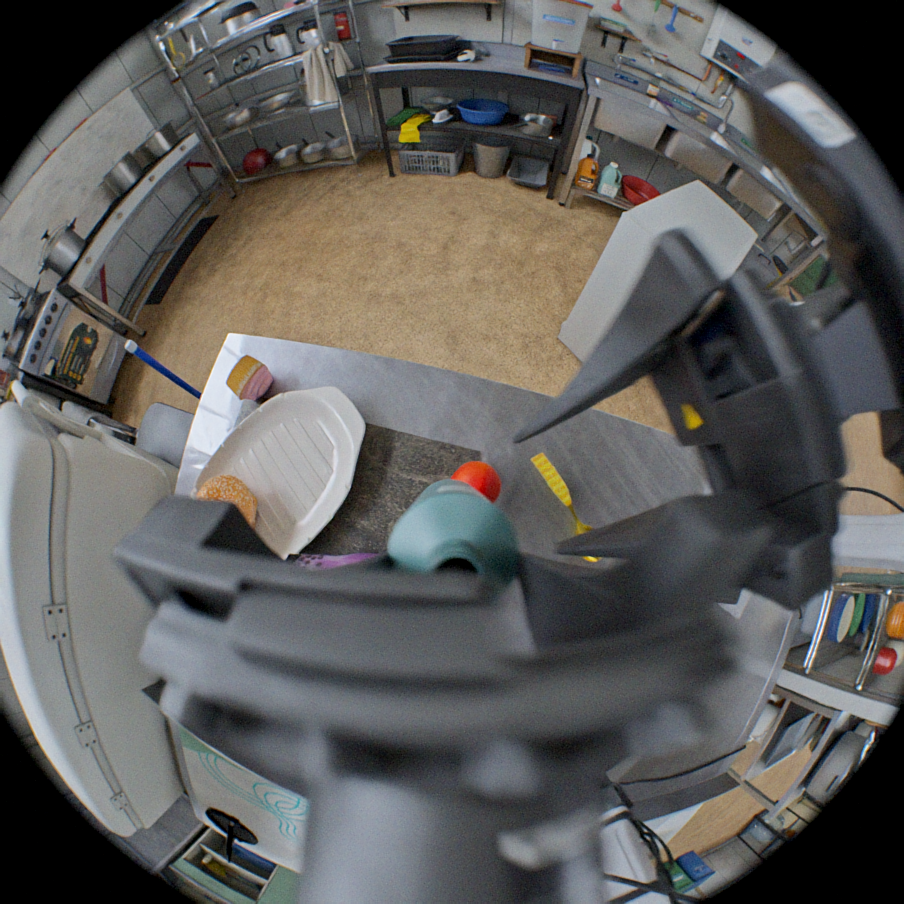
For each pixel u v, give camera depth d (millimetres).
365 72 1010
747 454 72
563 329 1313
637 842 93
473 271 1473
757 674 298
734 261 625
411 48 684
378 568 122
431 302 1439
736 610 324
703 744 277
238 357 429
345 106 1358
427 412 403
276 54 591
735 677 305
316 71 758
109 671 214
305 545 349
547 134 1182
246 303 1491
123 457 336
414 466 388
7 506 96
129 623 294
